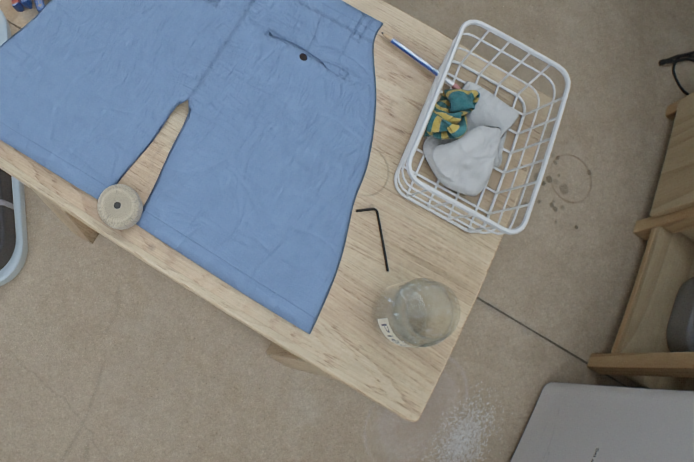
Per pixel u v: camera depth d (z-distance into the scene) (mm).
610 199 1400
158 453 1266
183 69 748
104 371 1329
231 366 1322
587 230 1378
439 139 699
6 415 1302
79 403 1307
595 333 1295
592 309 1315
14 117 737
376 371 631
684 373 975
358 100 730
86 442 1279
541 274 1351
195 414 1291
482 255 666
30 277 1403
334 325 649
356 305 655
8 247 1302
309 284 662
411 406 616
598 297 1323
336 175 701
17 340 1357
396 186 693
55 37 770
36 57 762
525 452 1162
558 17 1574
